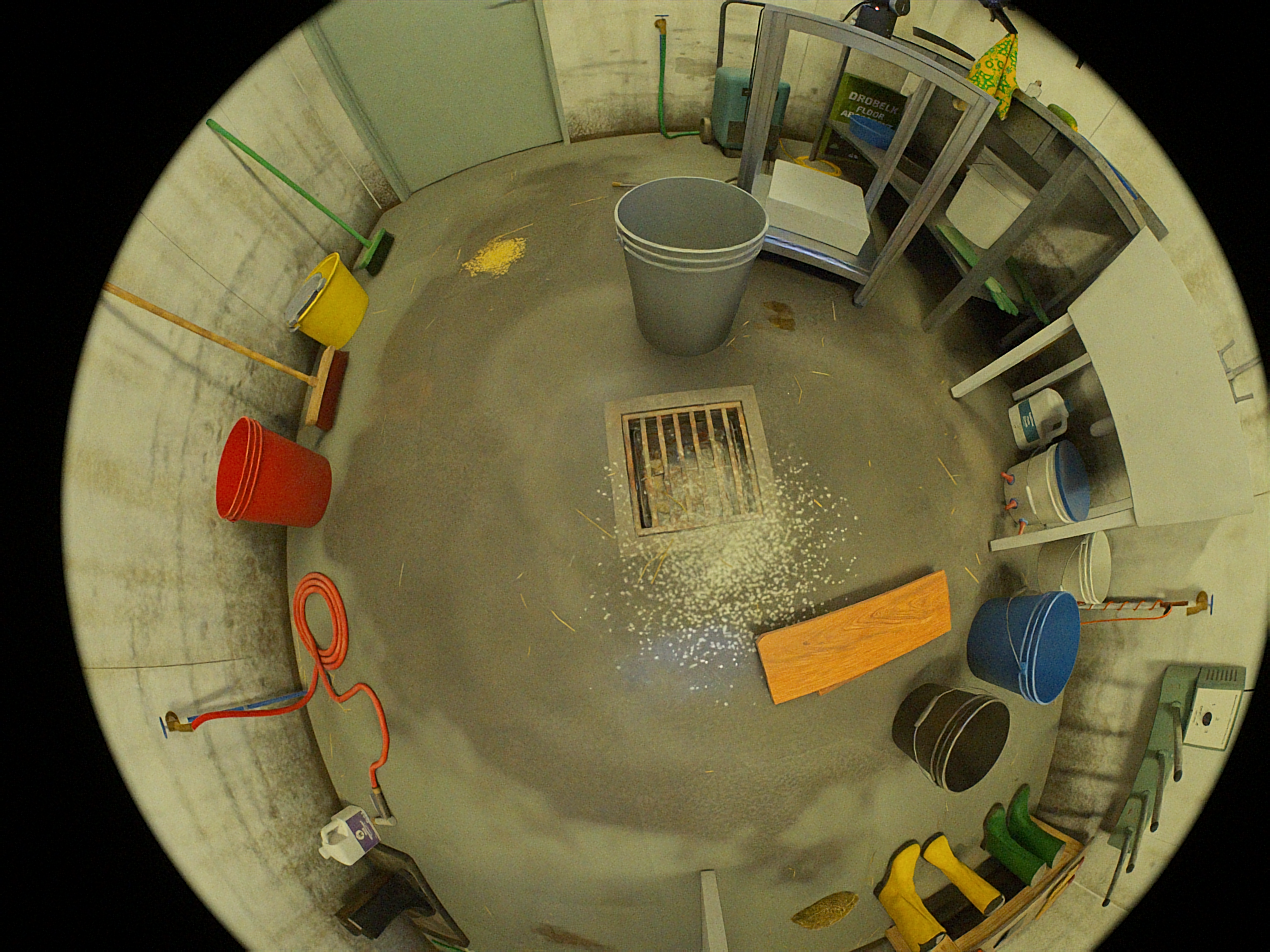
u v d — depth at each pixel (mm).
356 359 872
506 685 717
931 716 575
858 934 516
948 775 512
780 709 713
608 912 582
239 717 344
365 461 806
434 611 742
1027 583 754
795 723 706
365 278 953
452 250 949
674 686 724
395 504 785
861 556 772
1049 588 701
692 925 572
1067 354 617
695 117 1020
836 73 535
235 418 502
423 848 595
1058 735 626
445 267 932
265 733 424
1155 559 323
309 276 669
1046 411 667
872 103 688
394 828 601
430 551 766
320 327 729
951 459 818
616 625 745
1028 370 838
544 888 596
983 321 925
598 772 683
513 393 835
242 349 407
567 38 459
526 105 815
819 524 785
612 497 792
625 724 707
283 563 728
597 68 666
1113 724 354
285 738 500
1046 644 576
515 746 689
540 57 549
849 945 500
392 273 945
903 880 510
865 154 743
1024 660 493
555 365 848
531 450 809
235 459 492
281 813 307
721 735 703
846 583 762
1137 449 240
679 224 666
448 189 1055
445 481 796
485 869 599
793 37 459
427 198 1051
